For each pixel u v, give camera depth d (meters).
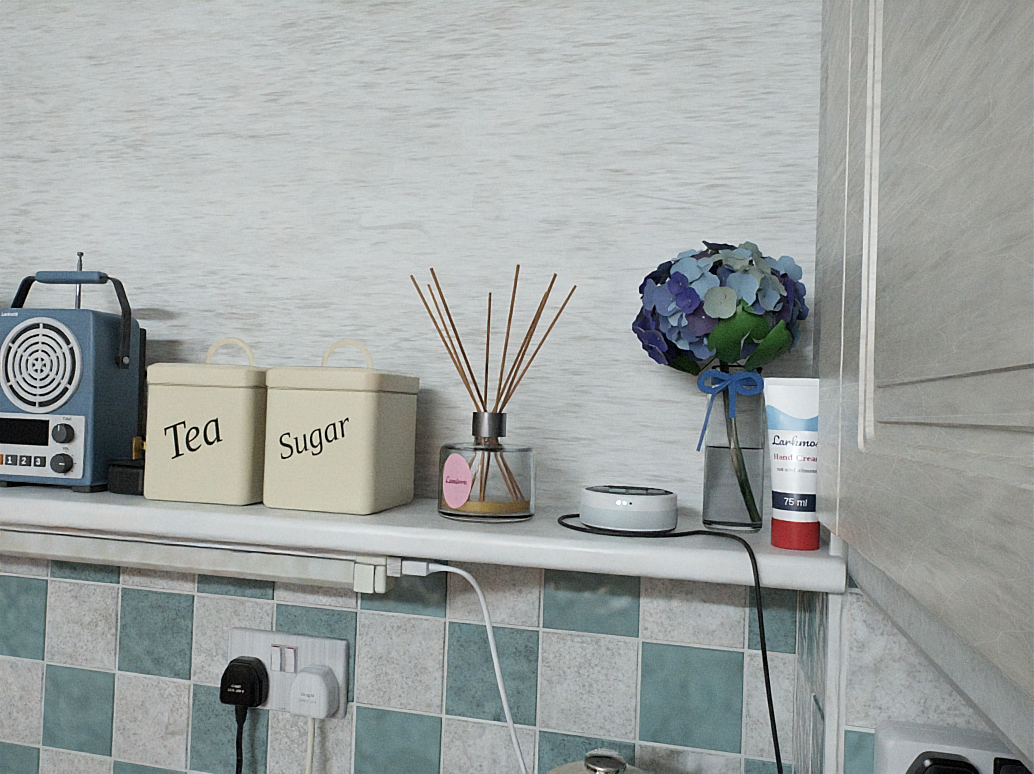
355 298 0.867
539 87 0.824
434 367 0.843
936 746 0.532
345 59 0.878
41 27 0.977
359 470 0.691
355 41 0.876
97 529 0.706
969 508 0.258
